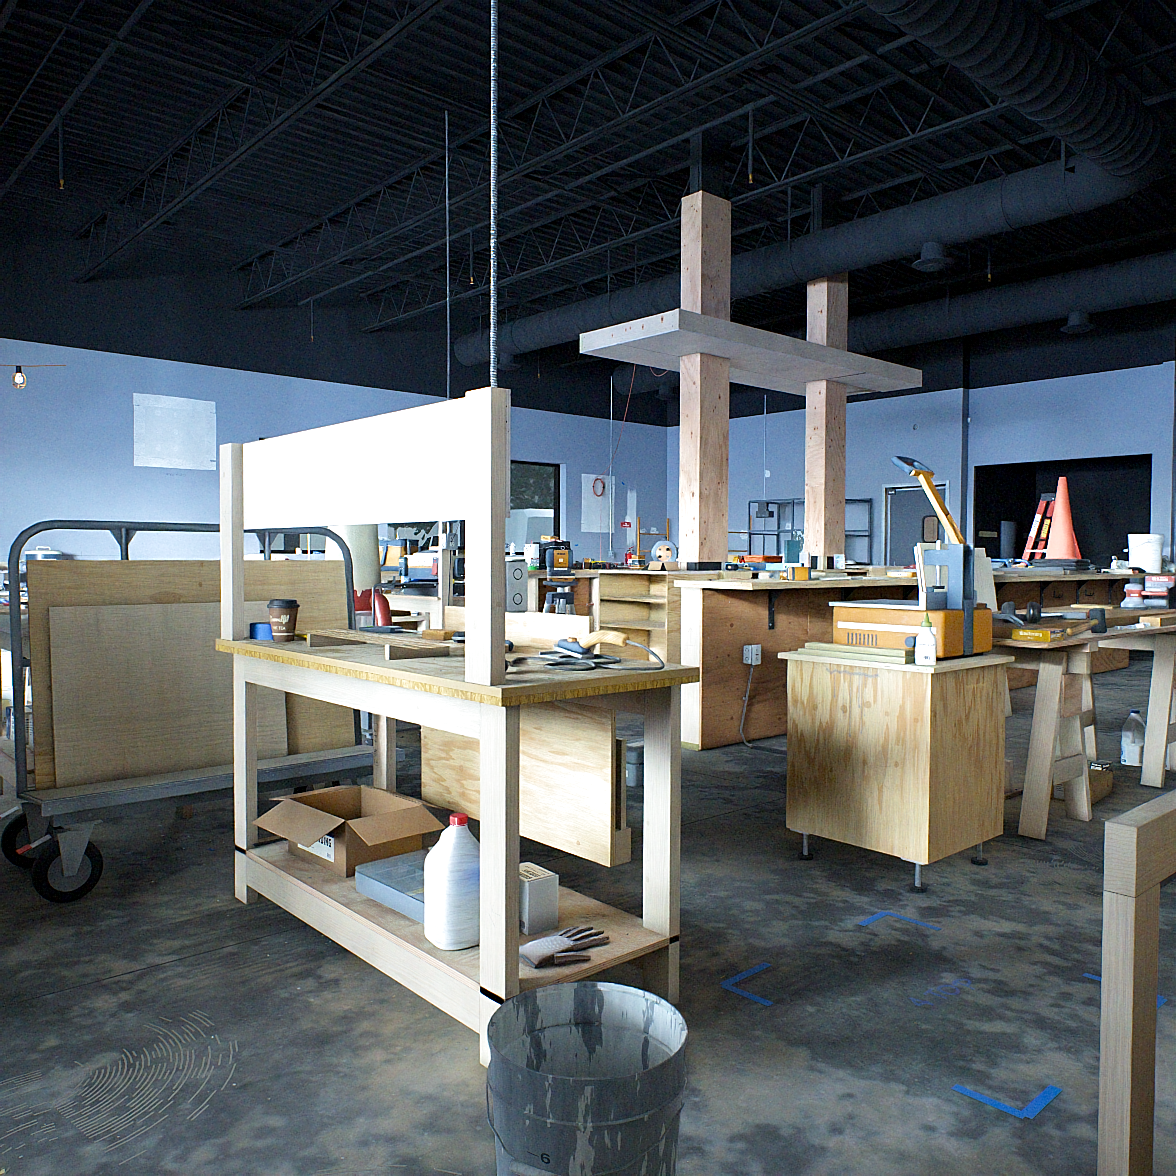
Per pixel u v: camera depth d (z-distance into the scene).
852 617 3.435
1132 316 11.387
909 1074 2.020
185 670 3.479
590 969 2.143
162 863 3.376
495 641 1.945
